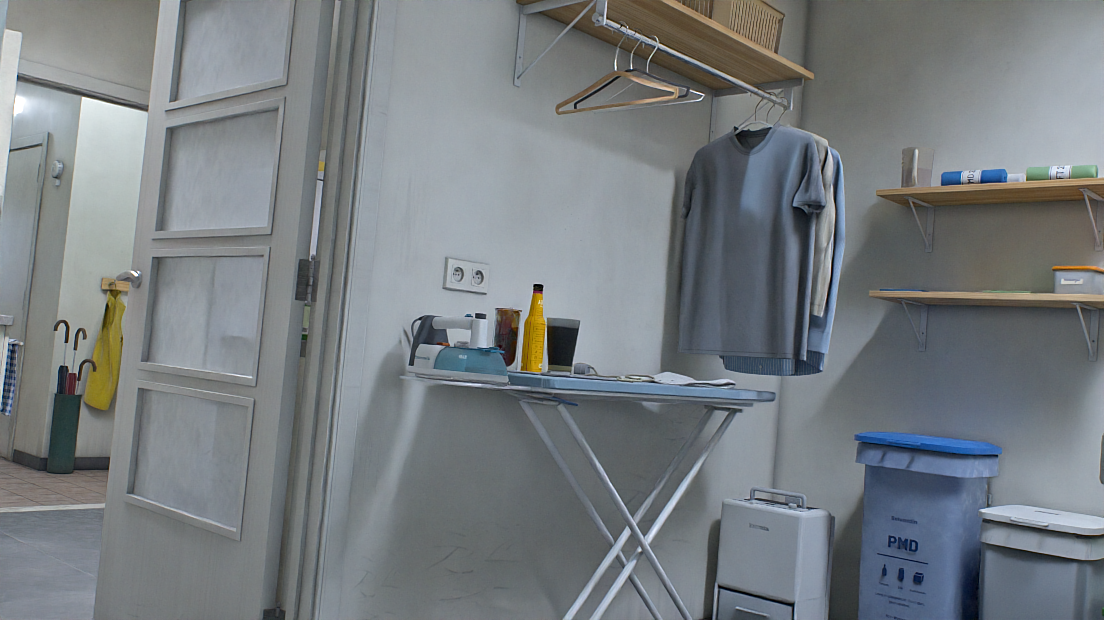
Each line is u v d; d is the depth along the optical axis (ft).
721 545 11.531
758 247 10.249
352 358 8.056
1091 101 10.659
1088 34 10.744
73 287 20.746
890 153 12.107
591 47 10.065
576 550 10.094
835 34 12.755
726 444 11.956
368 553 8.265
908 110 12.008
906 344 11.745
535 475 9.646
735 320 10.368
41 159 21.805
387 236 8.322
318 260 8.253
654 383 9.425
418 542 8.638
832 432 12.256
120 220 21.405
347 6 8.261
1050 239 10.799
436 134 8.667
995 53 11.384
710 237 10.647
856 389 12.103
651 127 10.784
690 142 11.292
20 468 20.420
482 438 9.141
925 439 10.372
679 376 10.397
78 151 20.749
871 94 12.346
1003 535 9.796
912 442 10.354
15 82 14.707
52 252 21.013
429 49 8.589
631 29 8.955
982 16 11.524
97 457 21.154
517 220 9.388
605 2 8.676
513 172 9.336
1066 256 10.675
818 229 10.067
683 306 10.796
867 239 12.196
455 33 8.791
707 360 11.634
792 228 10.036
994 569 9.846
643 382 9.460
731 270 10.463
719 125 11.687
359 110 8.091
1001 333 11.043
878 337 11.982
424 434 8.656
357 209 8.054
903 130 12.026
